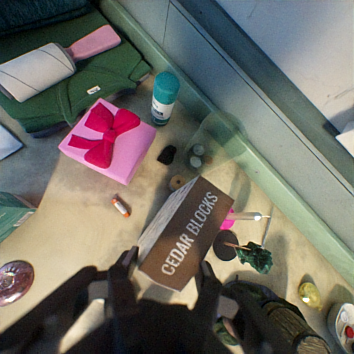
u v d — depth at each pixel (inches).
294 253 14.12
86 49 10.84
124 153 8.95
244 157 13.64
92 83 12.09
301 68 7.86
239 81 10.42
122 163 8.78
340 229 12.37
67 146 8.26
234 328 4.17
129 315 2.90
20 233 9.57
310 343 8.27
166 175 12.86
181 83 13.20
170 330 3.07
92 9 13.31
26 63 8.88
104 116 8.95
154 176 12.58
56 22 11.69
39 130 10.33
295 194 12.79
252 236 13.48
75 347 2.55
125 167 8.76
